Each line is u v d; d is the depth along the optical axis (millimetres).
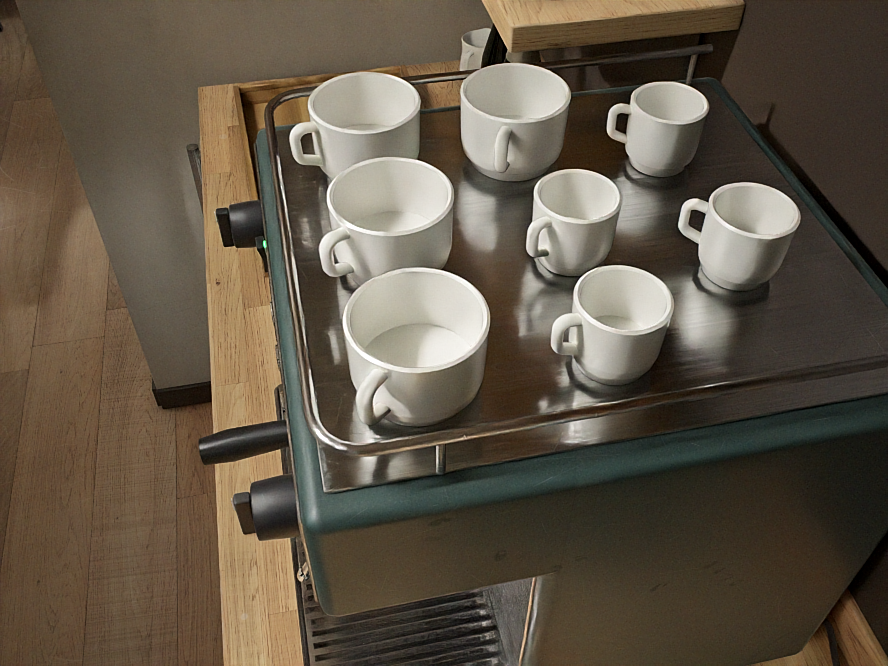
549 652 705
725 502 584
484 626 857
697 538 614
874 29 712
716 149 750
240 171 1433
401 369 493
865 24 721
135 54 1572
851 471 592
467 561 566
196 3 1530
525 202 698
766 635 787
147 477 2102
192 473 2112
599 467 529
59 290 2542
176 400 2229
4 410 2237
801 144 836
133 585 1910
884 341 597
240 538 970
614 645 725
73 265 2616
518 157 689
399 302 566
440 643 809
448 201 597
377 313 561
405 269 549
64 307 2494
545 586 625
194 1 1527
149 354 2110
